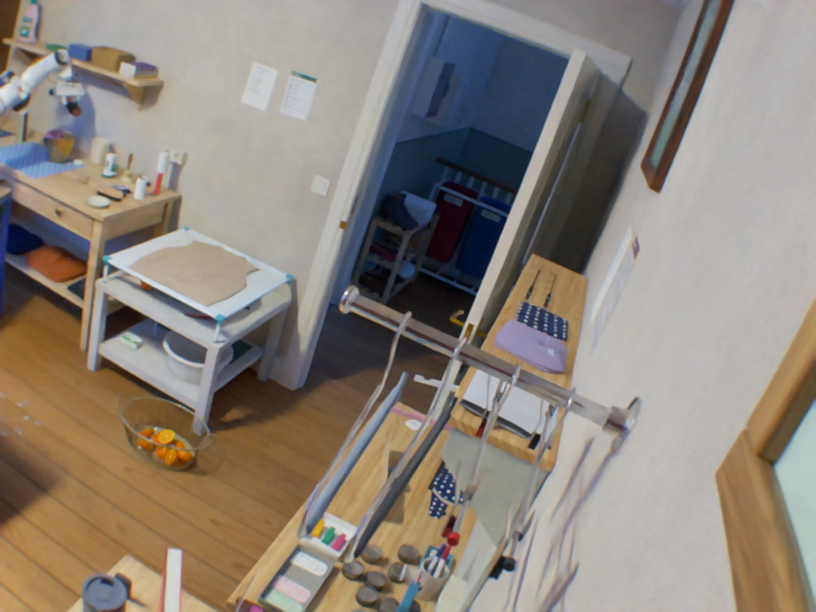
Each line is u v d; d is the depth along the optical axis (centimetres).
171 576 107.1
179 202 344.0
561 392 64.4
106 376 306.9
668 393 53.9
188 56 316.4
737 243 50.4
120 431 277.2
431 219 504.7
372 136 301.7
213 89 318.2
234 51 308.6
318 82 301.6
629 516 48.6
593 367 107.9
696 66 105.1
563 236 291.7
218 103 319.8
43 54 317.1
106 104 339.5
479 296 223.2
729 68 83.1
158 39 318.2
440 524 181.8
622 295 109.7
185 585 218.8
